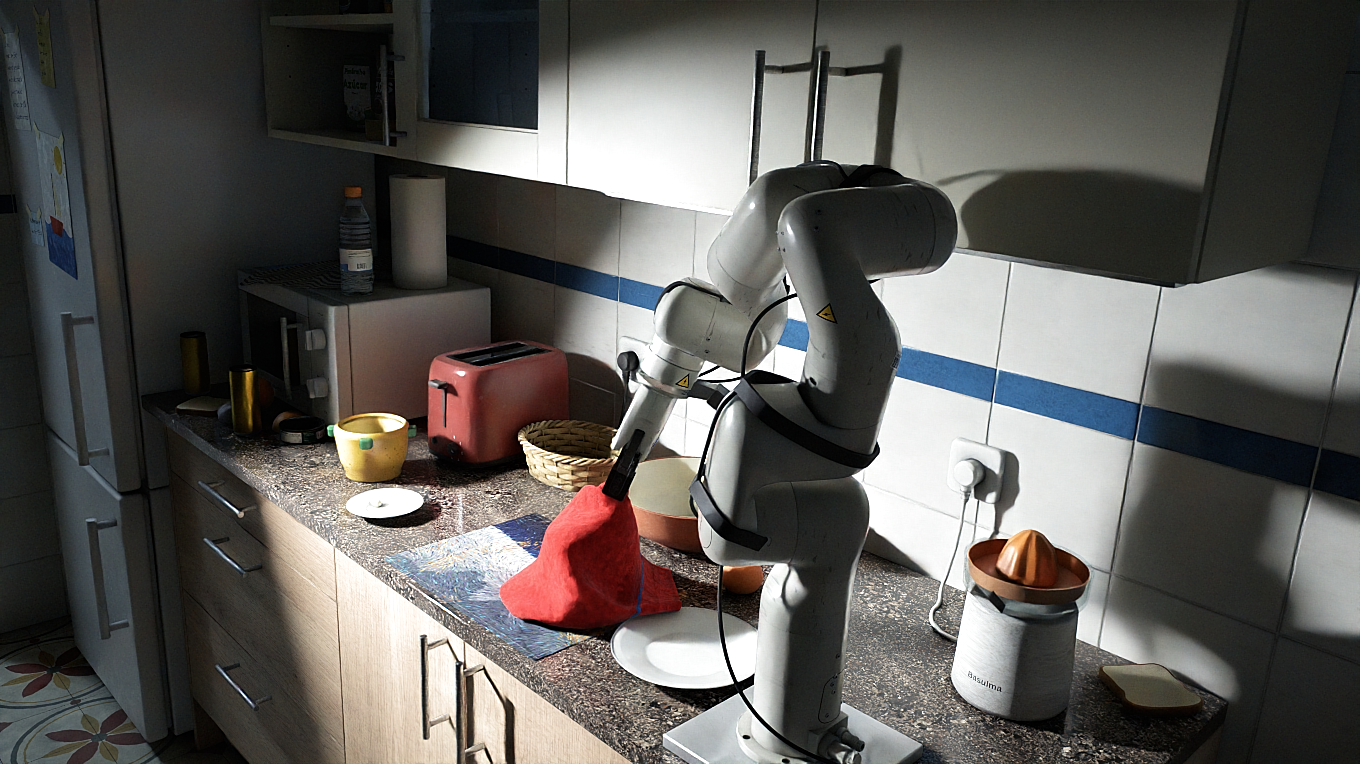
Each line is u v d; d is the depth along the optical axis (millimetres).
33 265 2531
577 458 1818
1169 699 1269
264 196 2382
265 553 1997
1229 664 1293
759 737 1121
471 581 1507
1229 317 1227
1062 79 983
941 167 1091
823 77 1130
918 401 1562
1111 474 1363
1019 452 1455
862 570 1601
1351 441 1156
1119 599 1384
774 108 1239
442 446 1955
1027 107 1012
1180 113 912
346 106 2314
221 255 2346
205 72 2233
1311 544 1203
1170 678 1315
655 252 1929
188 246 2292
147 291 2256
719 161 1317
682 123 1353
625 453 1349
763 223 1015
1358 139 1106
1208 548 1288
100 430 2335
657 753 1142
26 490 2976
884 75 1122
